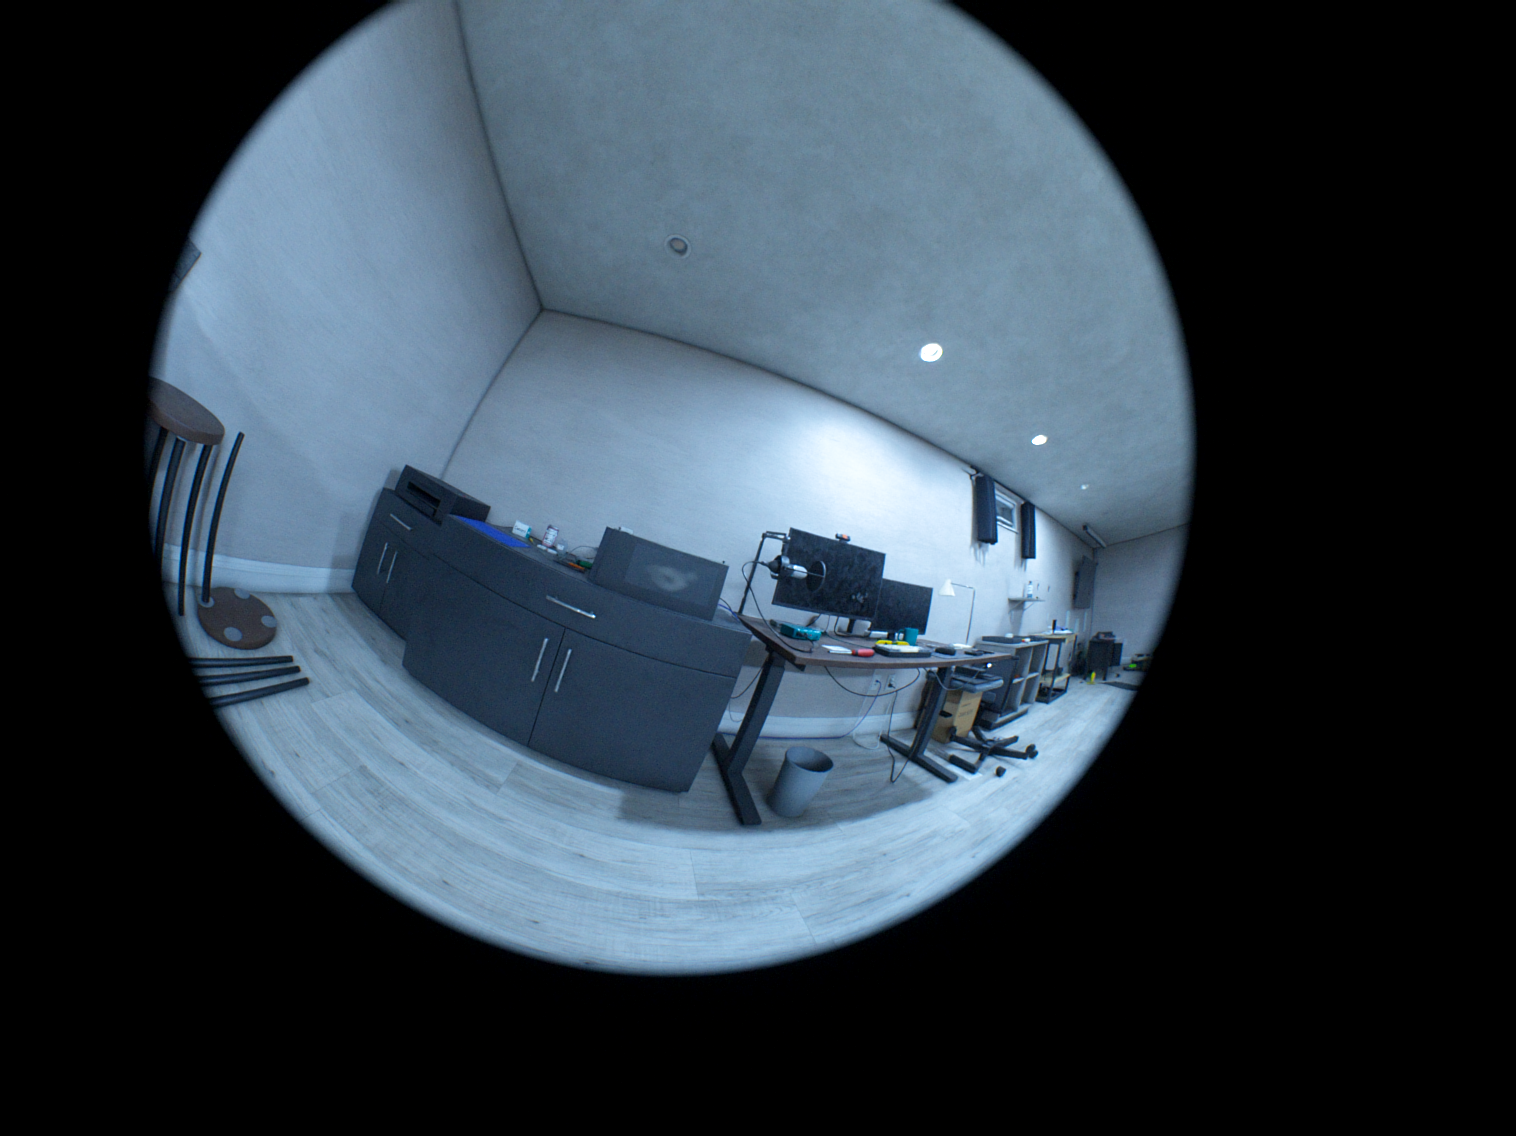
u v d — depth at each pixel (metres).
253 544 0.326
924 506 1.672
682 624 0.811
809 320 1.436
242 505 0.292
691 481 1.639
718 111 0.615
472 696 0.639
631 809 0.476
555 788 0.482
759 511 1.601
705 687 0.735
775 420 1.819
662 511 1.568
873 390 1.701
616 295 1.739
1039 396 0.912
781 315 1.484
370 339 0.787
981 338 0.939
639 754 0.627
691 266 1.381
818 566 1.010
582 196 1.100
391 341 0.903
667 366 1.908
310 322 0.480
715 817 0.480
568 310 1.999
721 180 0.895
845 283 1.134
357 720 0.297
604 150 0.852
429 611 0.730
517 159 0.900
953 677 0.951
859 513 1.629
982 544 1.575
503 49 0.337
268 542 0.400
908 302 1.042
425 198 0.705
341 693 0.333
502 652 0.721
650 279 1.545
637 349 1.945
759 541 1.539
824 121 0.525
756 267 1.260
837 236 0.939
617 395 1.804
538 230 1.342
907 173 0.548
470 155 0.759
